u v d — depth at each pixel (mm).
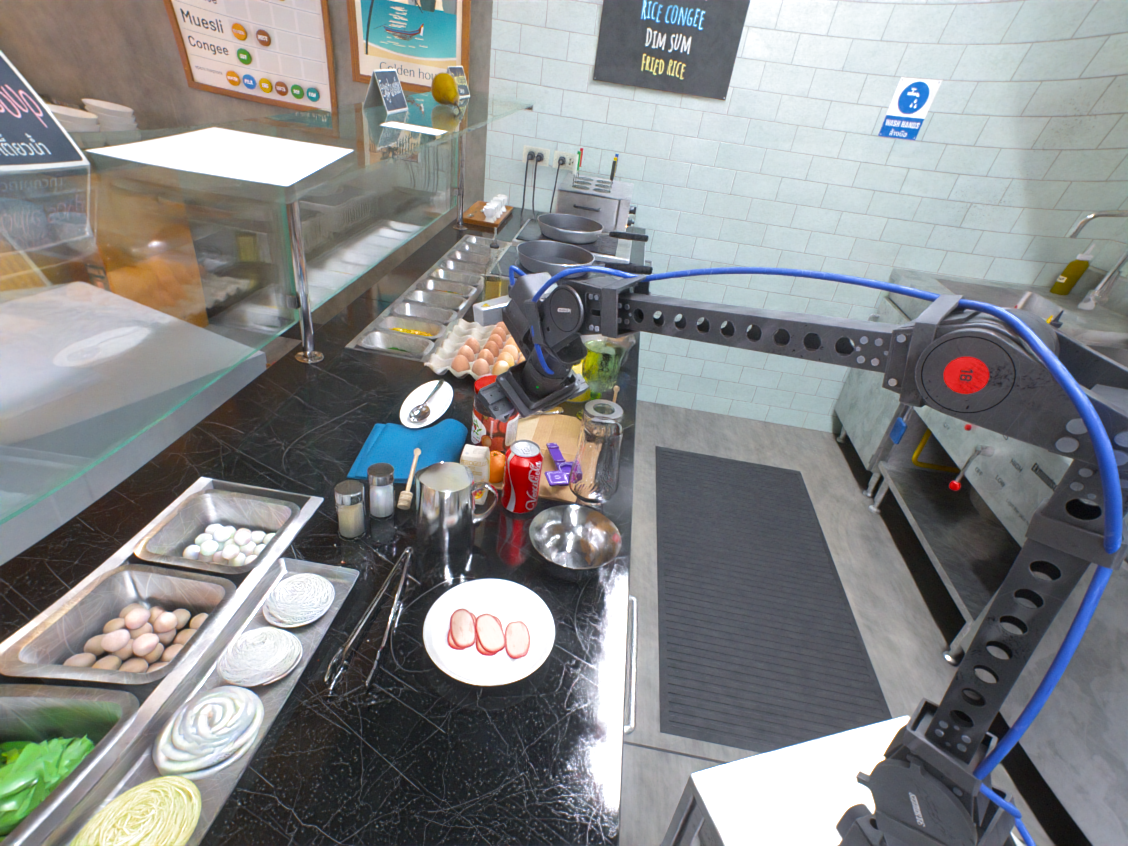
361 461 1096
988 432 2022
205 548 913
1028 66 2465
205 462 1049
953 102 2527
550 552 957
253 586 840
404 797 642
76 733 711
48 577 822
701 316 596
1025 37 2428
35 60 2901
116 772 627
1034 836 1671
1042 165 2612
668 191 2807
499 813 640
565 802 657
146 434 1259
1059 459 1671
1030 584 465
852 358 506
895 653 2085
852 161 2663
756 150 2682
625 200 2404
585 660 808
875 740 781
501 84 2670
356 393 1301
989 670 534
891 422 2622
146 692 746
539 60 2608
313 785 641
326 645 779
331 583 862
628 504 1099
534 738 711
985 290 2778
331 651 773
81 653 801
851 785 728
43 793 642
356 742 683
